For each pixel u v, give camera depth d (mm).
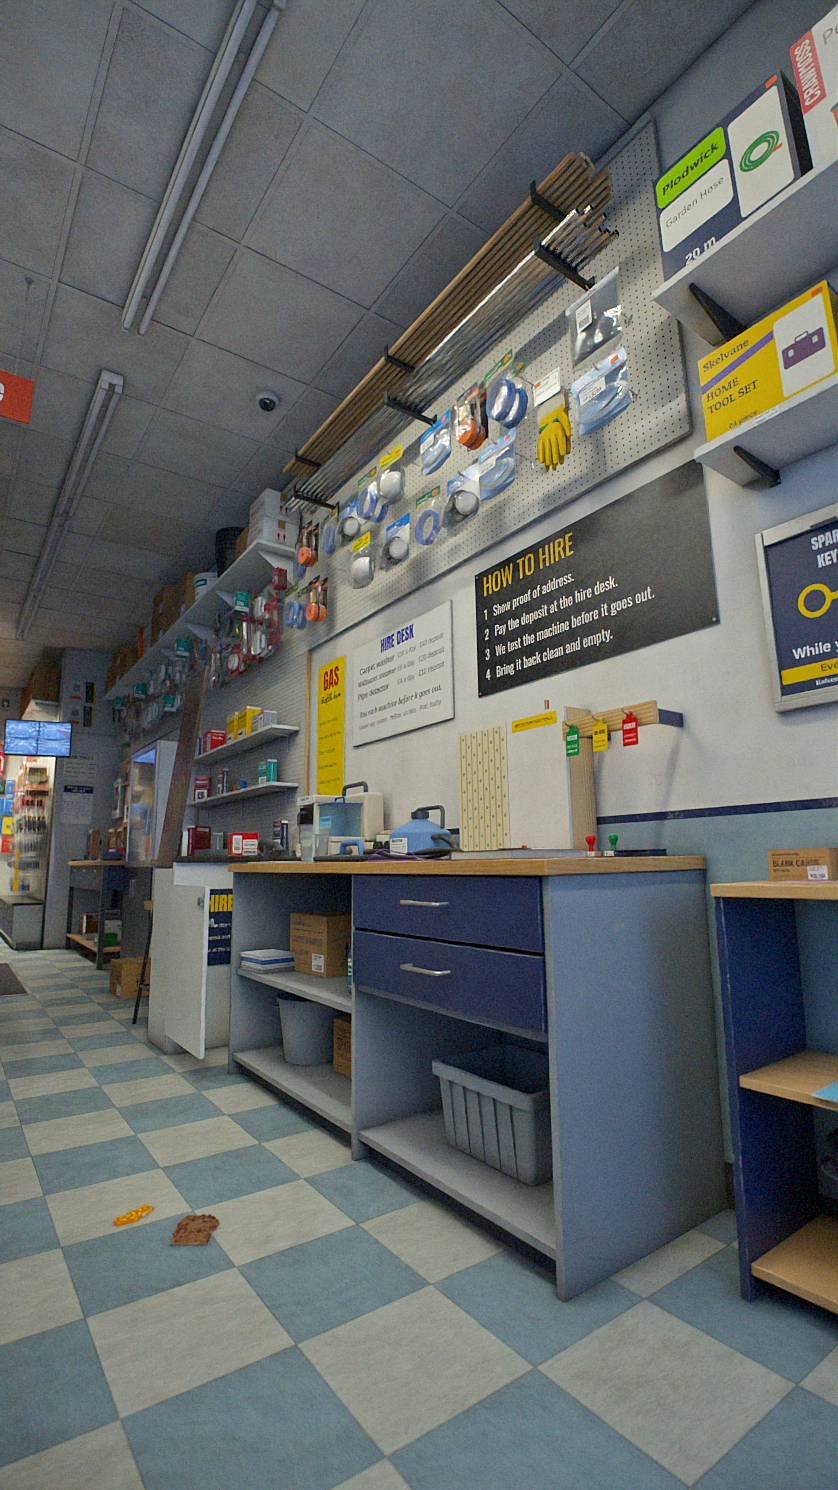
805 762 1571
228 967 3258
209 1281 1352
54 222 2495
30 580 5731
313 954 2673
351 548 3511
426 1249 1467
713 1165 1599
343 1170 1865
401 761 2974
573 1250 1304
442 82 2058
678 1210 1502
